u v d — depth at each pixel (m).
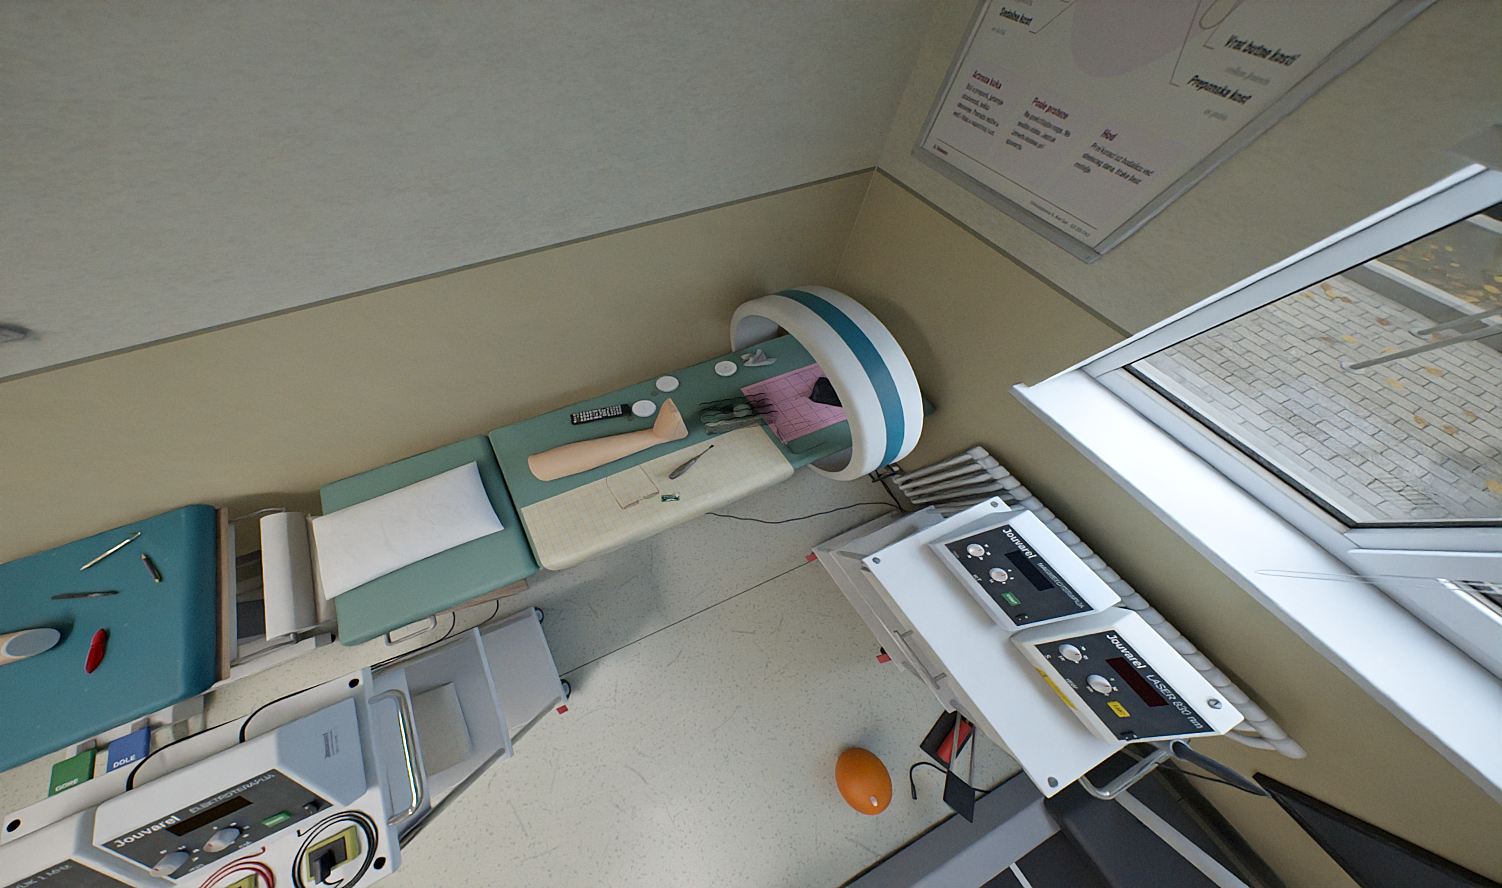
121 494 0.938
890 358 0.833
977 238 0.801
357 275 0.673
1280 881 1.091
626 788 1.245
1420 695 0.610
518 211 0.680
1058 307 0.739
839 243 1.143
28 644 0.823
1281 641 0.730
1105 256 0.631
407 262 0.687
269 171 0.504
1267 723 0.769
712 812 1.218
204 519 1.021
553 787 1.245
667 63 0.565
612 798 1.233
